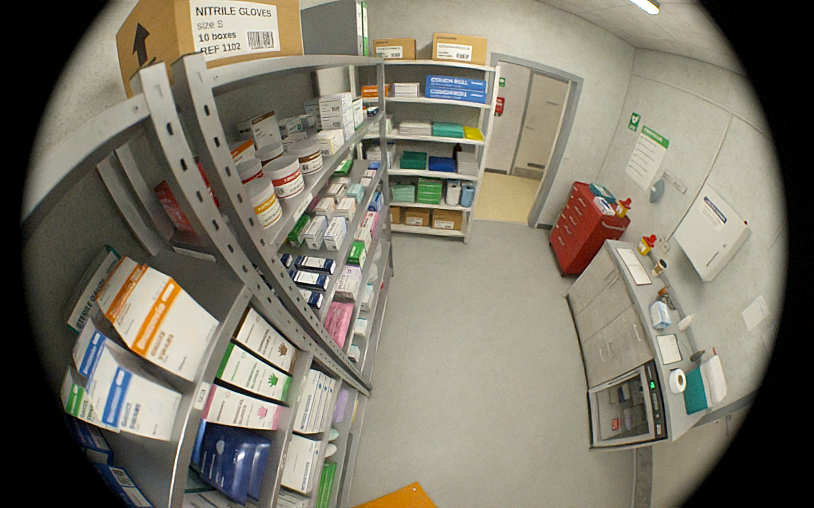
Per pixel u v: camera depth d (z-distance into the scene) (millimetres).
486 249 2598
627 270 1184
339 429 918
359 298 1123
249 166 480
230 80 204
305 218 885
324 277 720
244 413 299
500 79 2775
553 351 1649
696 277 705
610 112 1522
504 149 3668
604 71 1233
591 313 1533
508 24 1233
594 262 1600
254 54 276
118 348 129
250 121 589
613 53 1040
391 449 1172
